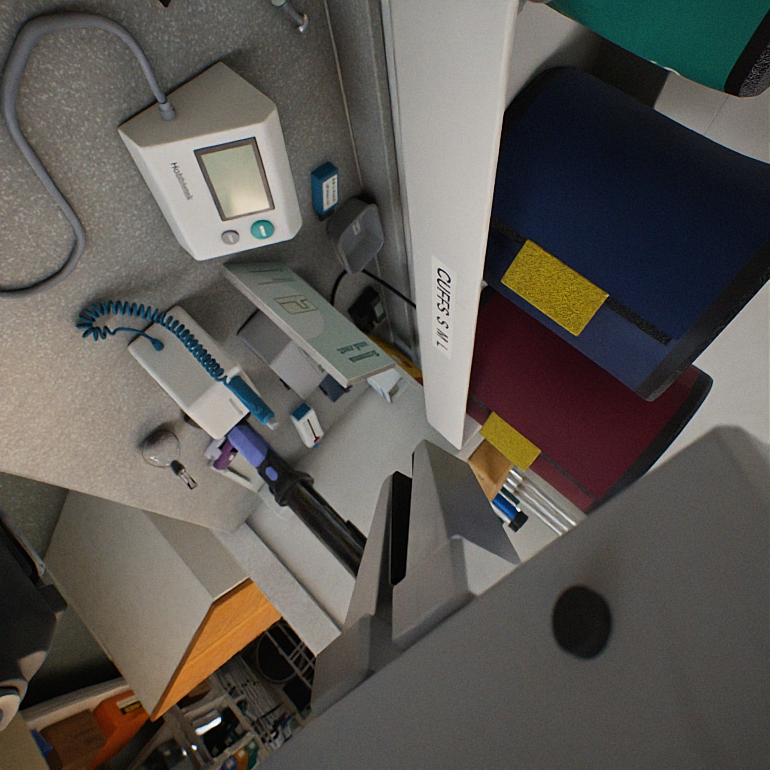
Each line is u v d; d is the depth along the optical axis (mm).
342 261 775
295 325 592
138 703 3219
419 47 161
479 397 401
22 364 504
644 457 349
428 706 66
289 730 5386
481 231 207
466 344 302
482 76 151
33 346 501
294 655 6048
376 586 109
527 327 377
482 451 606
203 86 453
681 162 224
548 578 58
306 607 1098
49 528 2149
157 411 697
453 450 1188
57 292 485
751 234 210
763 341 449
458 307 273
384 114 585
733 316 214
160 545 1860
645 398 265
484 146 171
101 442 652
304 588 1117
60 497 2082
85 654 3077
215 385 557
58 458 614
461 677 63
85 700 2847
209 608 1775
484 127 165
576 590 52
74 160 429
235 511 1091
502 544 105
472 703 60
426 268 268
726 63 153
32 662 152
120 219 488
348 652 99
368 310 927
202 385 557
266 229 527
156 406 689
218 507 1017
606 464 358
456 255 235
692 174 221
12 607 149
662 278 221
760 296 419
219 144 439
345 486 1185
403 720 69
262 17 477
